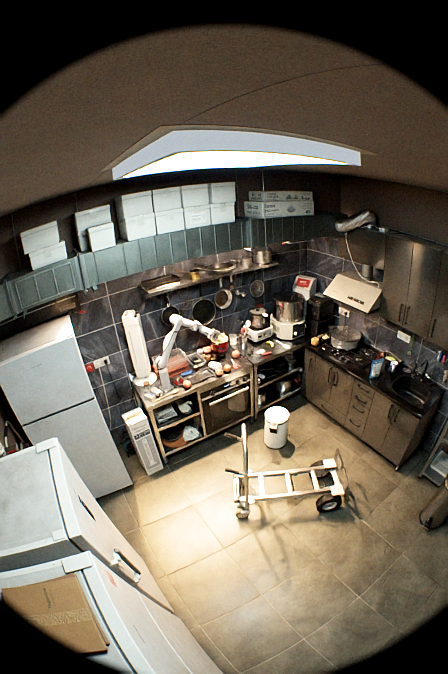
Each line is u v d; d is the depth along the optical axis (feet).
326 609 5.602
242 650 4.757
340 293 9.861
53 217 5.616
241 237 7.260
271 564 7.191
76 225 5.503
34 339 6.810
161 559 7.442
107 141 1.493
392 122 1.029
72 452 7.960
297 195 7.648
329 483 9.501
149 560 7.386
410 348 9.628
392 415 8.959
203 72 0.635
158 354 10.914
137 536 8.121
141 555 7.522
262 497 8.387
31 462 3.849
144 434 9.470
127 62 0.458
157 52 0.435
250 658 4.498
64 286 5.490
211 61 0.546
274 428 10.255
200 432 12.137
